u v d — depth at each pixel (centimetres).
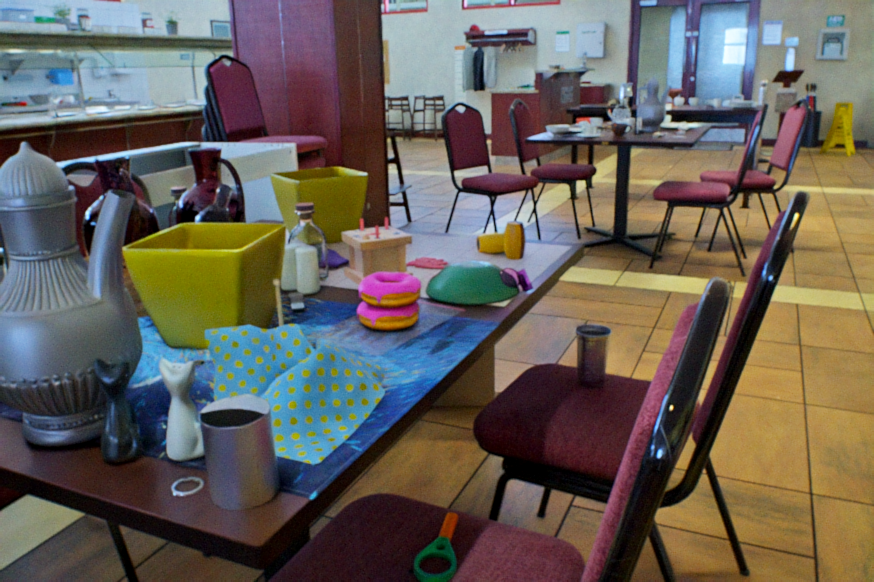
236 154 312.7
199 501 71.3
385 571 101.8
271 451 70.6
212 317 106.8
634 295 377.3
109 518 72.5
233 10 444.3
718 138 1093.7
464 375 253.3
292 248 137.3
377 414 88.5
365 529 111.5
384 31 1261.7
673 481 208.0
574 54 1139.5
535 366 172.8
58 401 78.5
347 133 445.5
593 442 137.3
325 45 425.0
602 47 1103.9
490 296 128.9
